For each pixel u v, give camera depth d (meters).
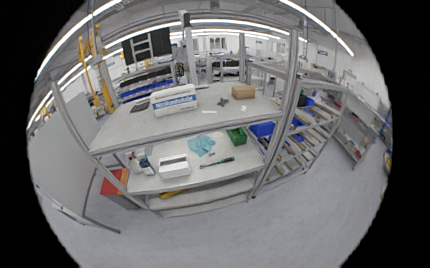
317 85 0.507
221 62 2.012
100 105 2.076
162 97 0.550
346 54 2.587
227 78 2.426
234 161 0.924
